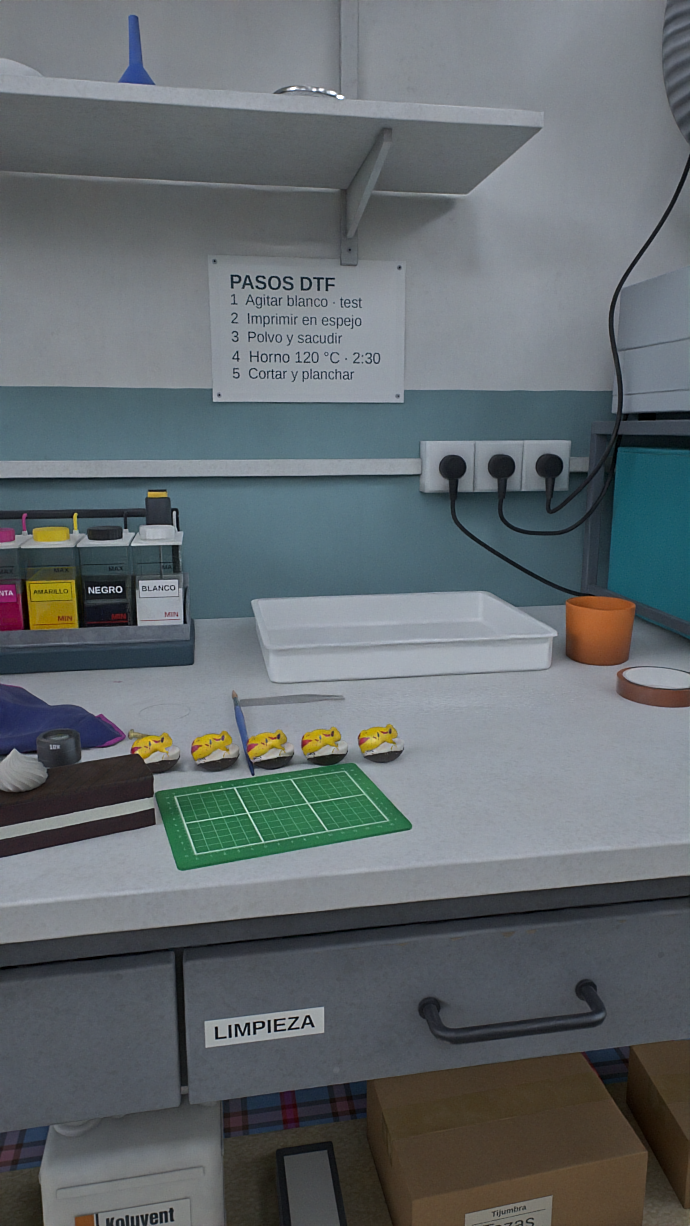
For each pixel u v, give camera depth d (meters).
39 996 0.577
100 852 0.599
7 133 0.989
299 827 0.630
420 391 1.312
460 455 1.302
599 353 1.349
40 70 1.132
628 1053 1.325
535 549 1.402
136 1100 0.607
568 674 1.026
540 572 1.413
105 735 0.792
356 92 1.190
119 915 0.551
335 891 0.574
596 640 1.053
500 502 1.311
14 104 0.901
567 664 1.069
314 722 0.860
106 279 1.200
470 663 1.020
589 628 1.053
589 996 0.639
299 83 1.189
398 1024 0.632
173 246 1.206
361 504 1.335
